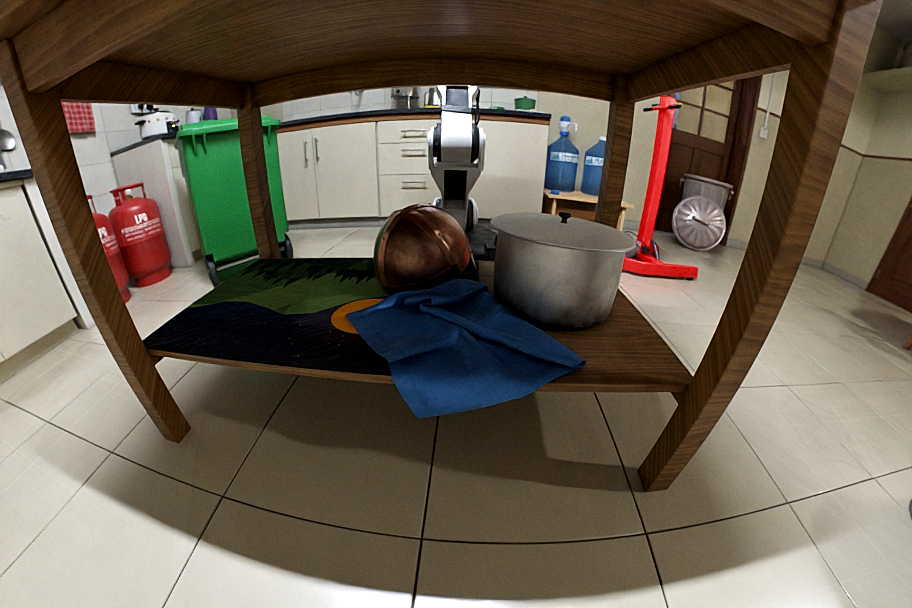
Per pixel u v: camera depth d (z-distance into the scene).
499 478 0.563
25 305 0.663
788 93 0.201
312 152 1.981
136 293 1.307
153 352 0.487
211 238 1.214
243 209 1.284
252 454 0.571
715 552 0.379
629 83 0.608
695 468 0.542
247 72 0.571
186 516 0.420
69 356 0.779
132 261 1.268
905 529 0.285
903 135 1.327
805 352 0.917
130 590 0.280
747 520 0.414
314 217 2.242
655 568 0.381
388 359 0.470
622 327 0.591
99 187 1.204
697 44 0.342
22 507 0.314
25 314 0.665
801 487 0.441
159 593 0.293
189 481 0.485
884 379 0.717
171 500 0.439
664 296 1.335
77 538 0.313
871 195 1.755
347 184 2.104
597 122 2.204
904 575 0.227
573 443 0.632
